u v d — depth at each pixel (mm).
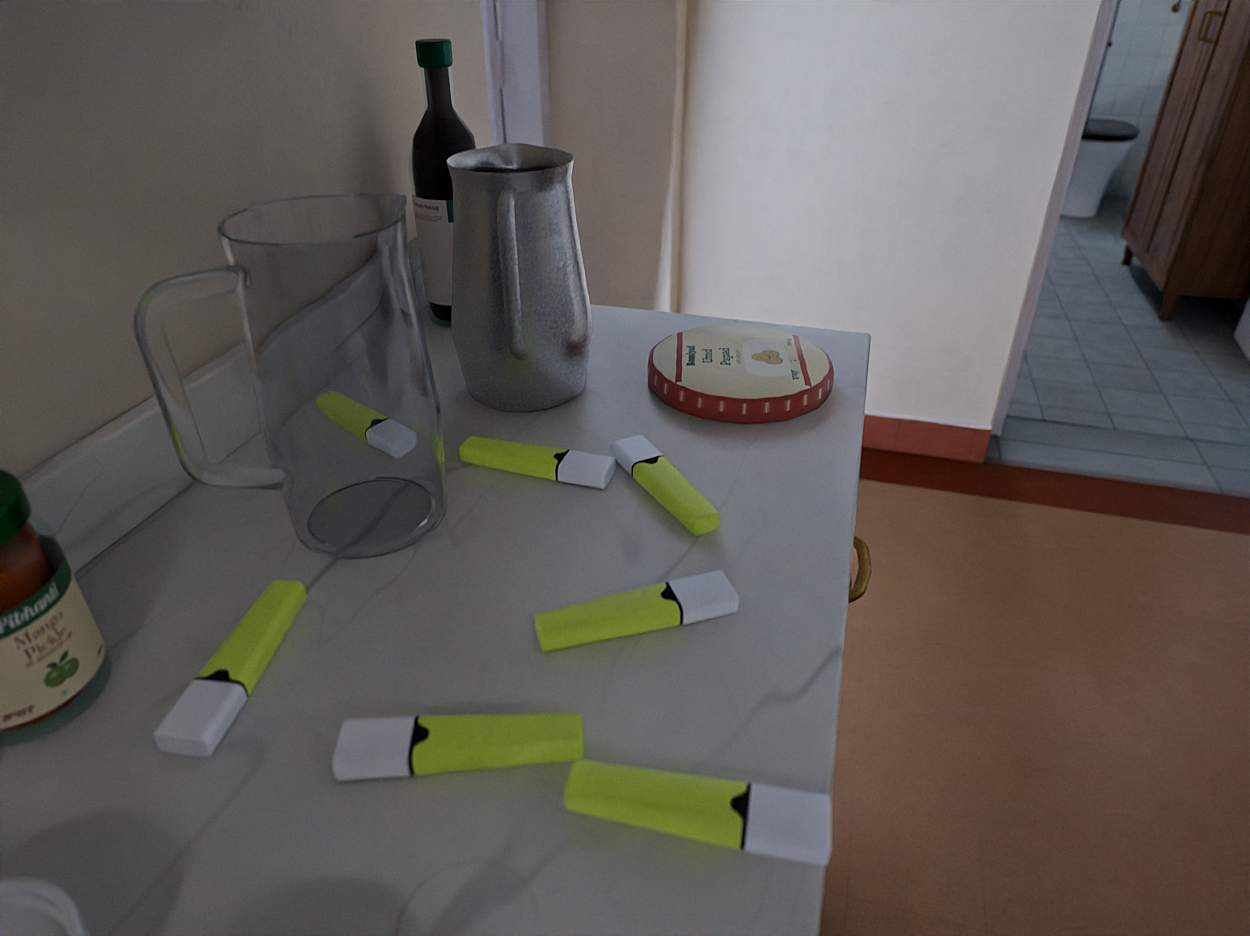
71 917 297
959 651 1722
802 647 478
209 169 619
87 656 433
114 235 548
